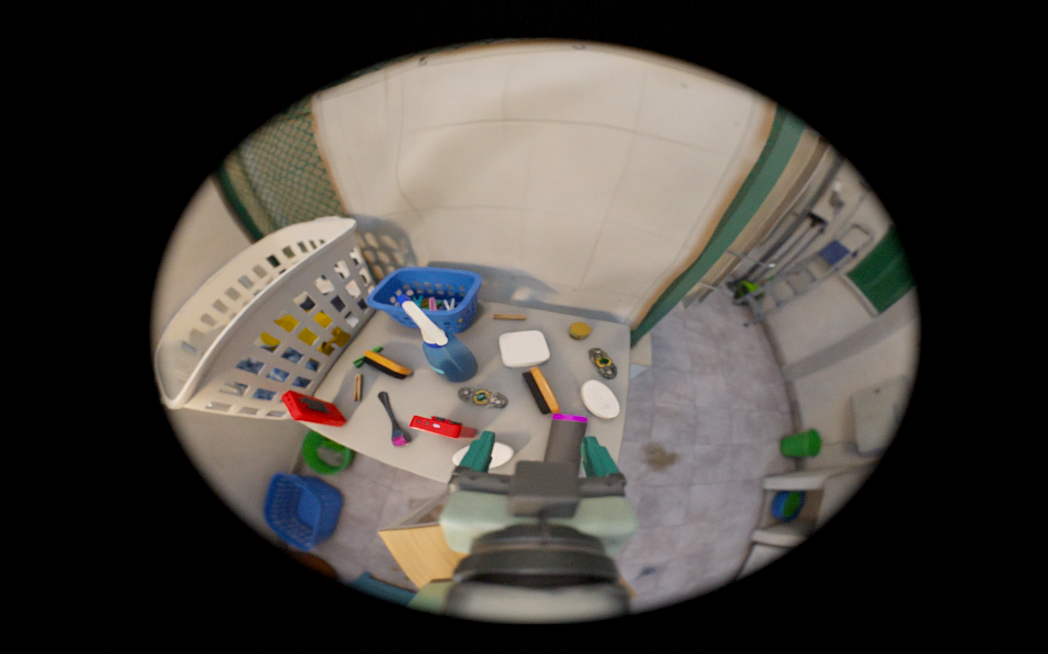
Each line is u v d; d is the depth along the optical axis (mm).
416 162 260
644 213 324
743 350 1628
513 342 445
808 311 1296
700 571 416
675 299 524
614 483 103
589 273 476
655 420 1213
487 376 415
